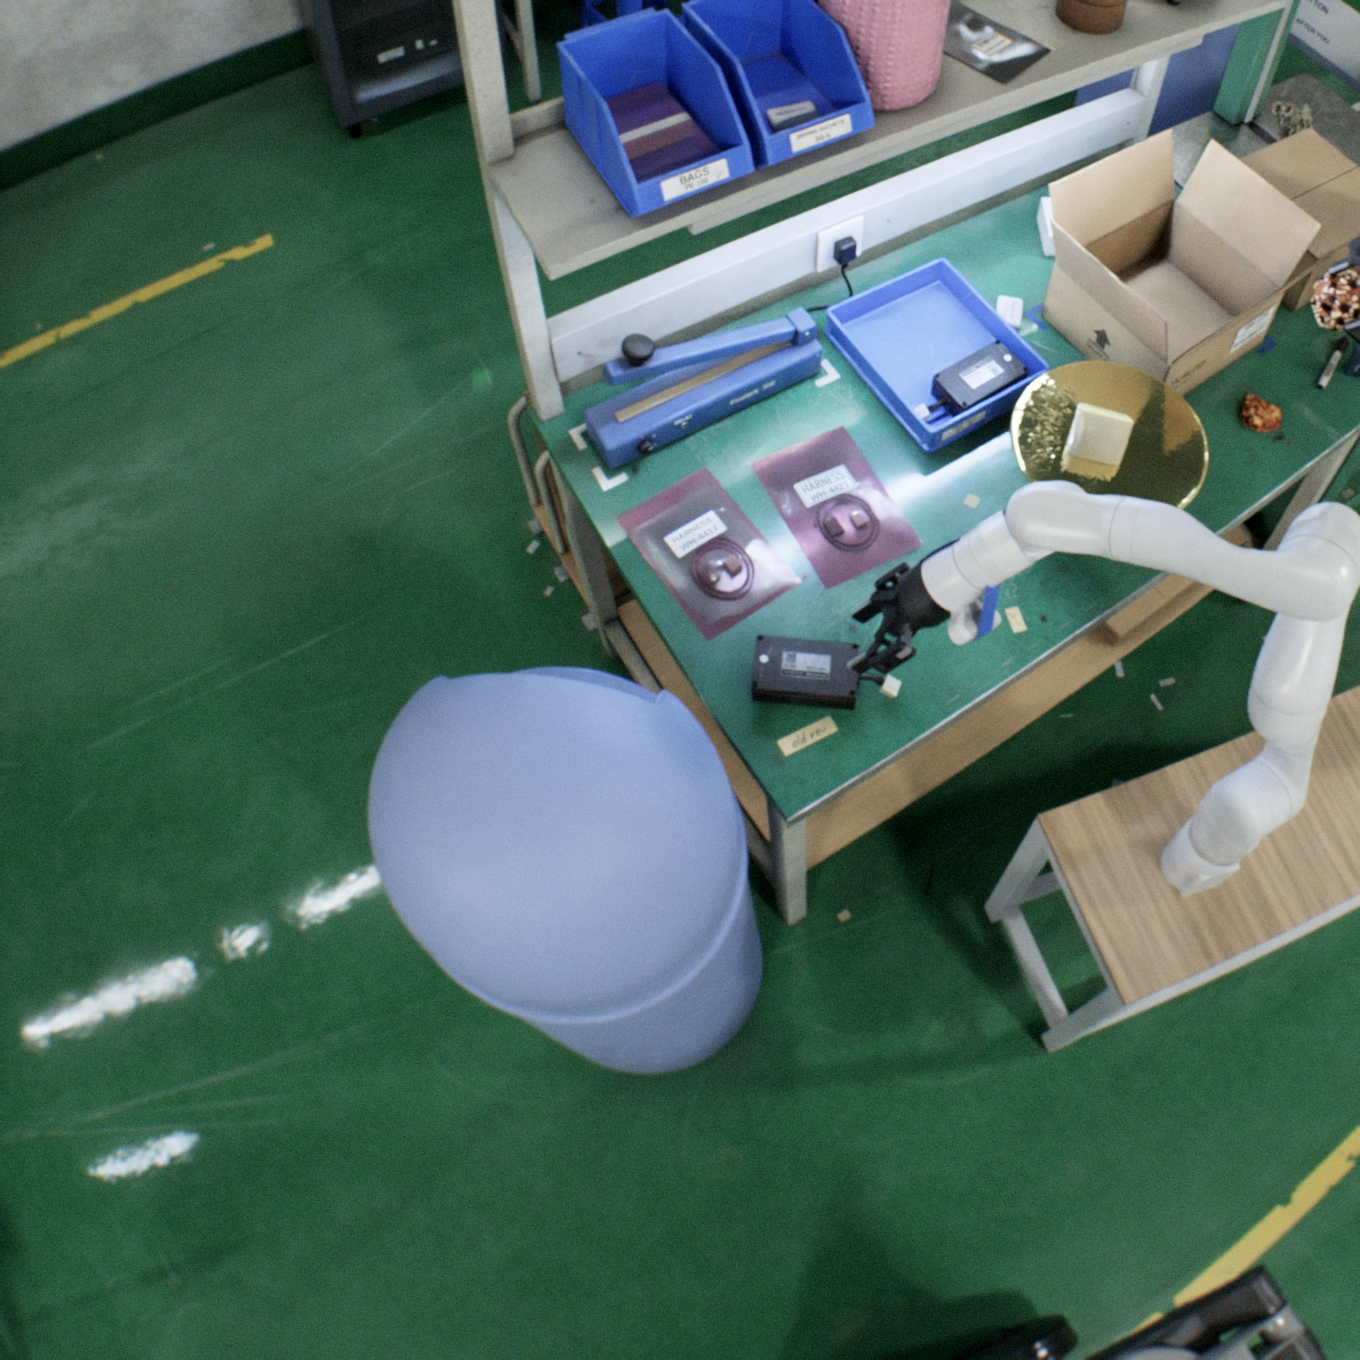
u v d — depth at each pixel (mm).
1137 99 2176
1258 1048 1828
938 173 1930
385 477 2385
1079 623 1570
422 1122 1460
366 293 2745
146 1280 1023
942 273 1964
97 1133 1198
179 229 2764
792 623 1497
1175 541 1151
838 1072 1705
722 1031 1590
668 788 1119
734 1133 1588
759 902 1911
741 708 1397
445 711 1085
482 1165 1435
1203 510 1740
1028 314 1971
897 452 1727
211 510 2210
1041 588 1601
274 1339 1049
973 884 2007
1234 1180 1633
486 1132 1481
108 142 2940
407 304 2747
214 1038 1435
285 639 2052
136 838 1650
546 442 1626
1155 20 1741
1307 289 2053
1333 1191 1622
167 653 1945
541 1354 1202
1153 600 2248
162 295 2593
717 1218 1467
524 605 2247
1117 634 2184
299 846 1759
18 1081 1190
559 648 2196
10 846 1522
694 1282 1371
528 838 1001
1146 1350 713
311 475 2341
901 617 1330
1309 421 1901
